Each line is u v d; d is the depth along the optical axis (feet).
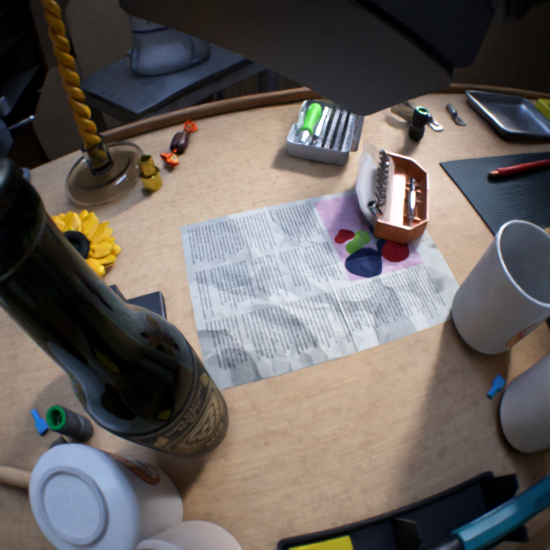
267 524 0.664
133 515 0.435
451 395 0.831
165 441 0.482
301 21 0.384
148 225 1.145
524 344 0.898
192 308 0.977
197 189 1.235
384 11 0.320
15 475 0.605
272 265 1.055
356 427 0.798
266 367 0.885
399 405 0.825
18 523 0.570
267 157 1.330
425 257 1.074
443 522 0.632
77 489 0.434
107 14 4.079
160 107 2.029
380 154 1.230
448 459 0.735
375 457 0.753
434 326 0.944
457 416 0.797
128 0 0.396
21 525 0.569
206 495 0.701
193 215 1.166
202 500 0.693
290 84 4.476
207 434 0.605
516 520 0.464
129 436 0.426
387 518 0.634
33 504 0.407
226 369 0.881
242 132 1.427
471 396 0.824
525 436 0.639
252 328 0.945
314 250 1.085
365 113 0.589
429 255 1.078
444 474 0.713
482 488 0.665
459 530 0.497
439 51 0.350
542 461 0.688
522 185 1.288
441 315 0.961
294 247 1.091
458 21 0.332
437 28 0.335
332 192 1.225
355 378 0.868
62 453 0.475
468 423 0.783
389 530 0.636
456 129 1.506
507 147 1.462
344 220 1.152
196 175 1.277
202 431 0.569
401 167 1.275
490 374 0.855
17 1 6.424
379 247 1.093
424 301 0.987
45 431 0.748
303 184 1.246
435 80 0.402
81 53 4.464
